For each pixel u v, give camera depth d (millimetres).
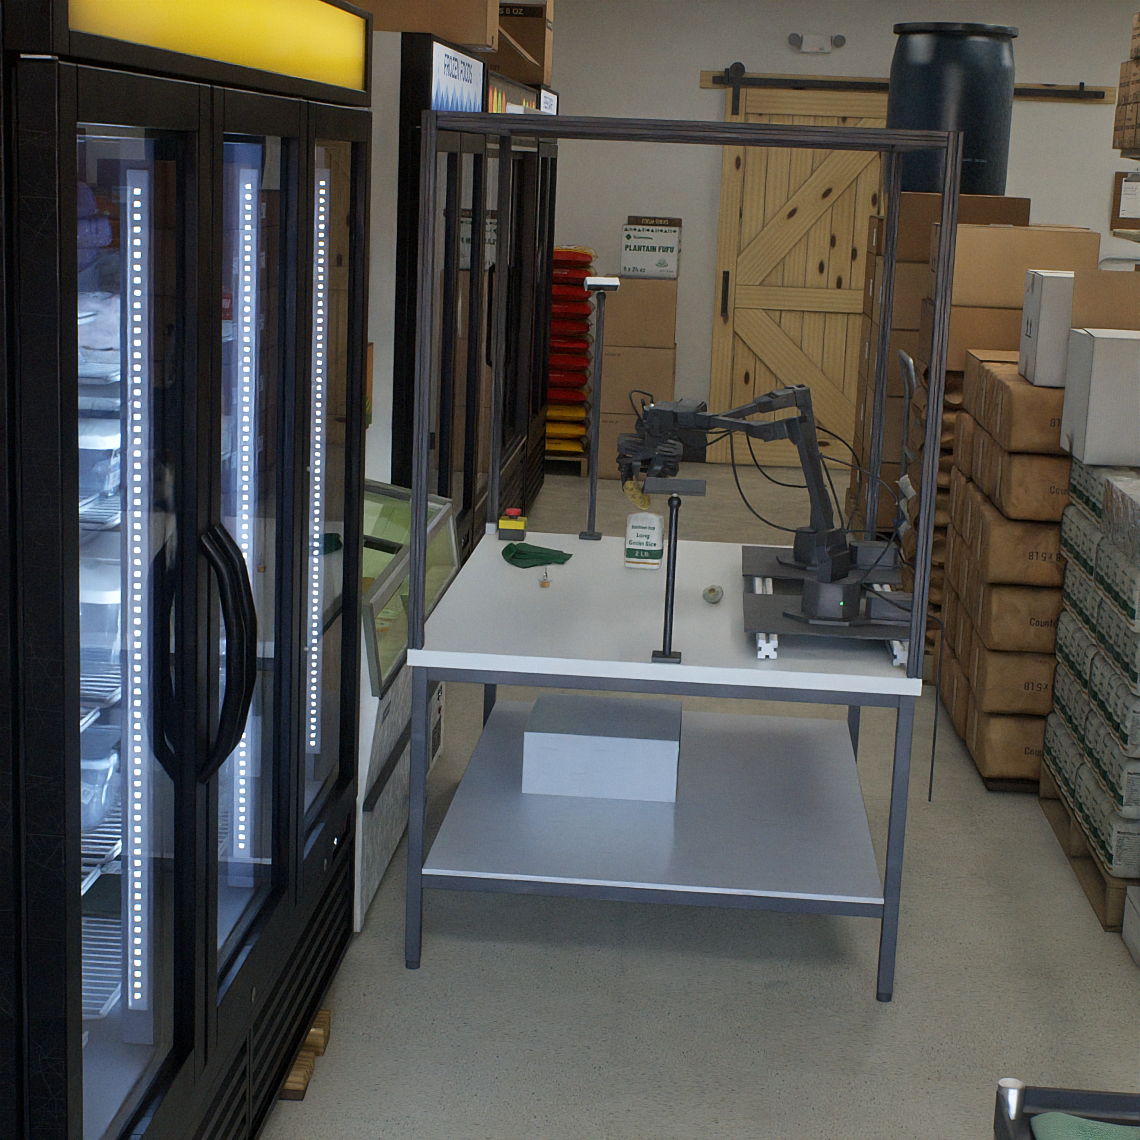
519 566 5107
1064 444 5460
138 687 2848
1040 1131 1858
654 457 4741
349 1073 3864
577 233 11781
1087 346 5225
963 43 9434
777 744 5365
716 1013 4208
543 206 9721
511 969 4391
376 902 4750
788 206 11603
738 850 4521
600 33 11556
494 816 4683
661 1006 4231
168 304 2715
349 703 4199
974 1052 4072
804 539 5030
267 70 3091
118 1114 2768
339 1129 3642
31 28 2084
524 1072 3899
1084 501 5312
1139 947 4528
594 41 11567
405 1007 4173
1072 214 11571
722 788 4966
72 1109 2342
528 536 5538
